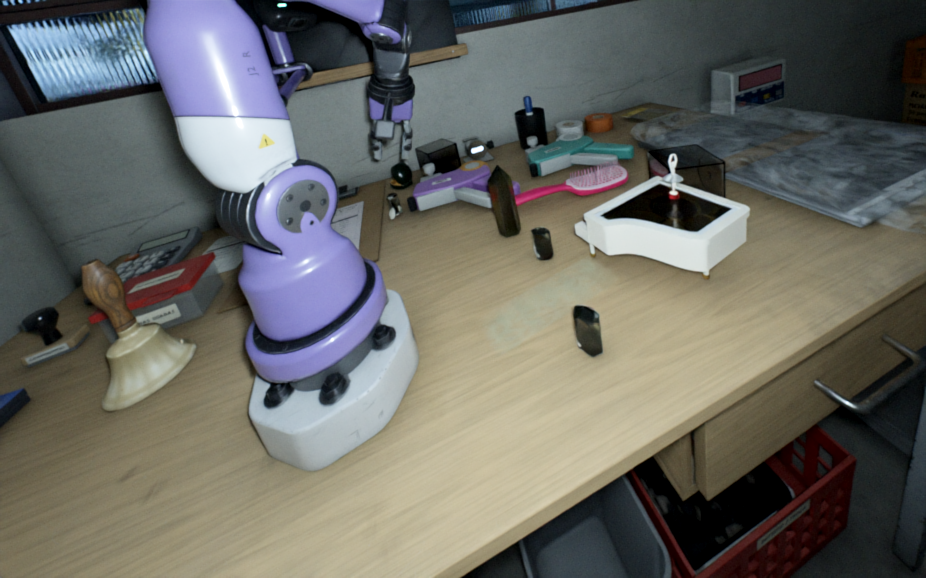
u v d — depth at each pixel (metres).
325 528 0.228
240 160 0.234
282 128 0.256
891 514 0.703
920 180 0.440
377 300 0.302
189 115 0.221
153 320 0.443
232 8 0.235
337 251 0.279
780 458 0.804
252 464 0.274
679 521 0.717
